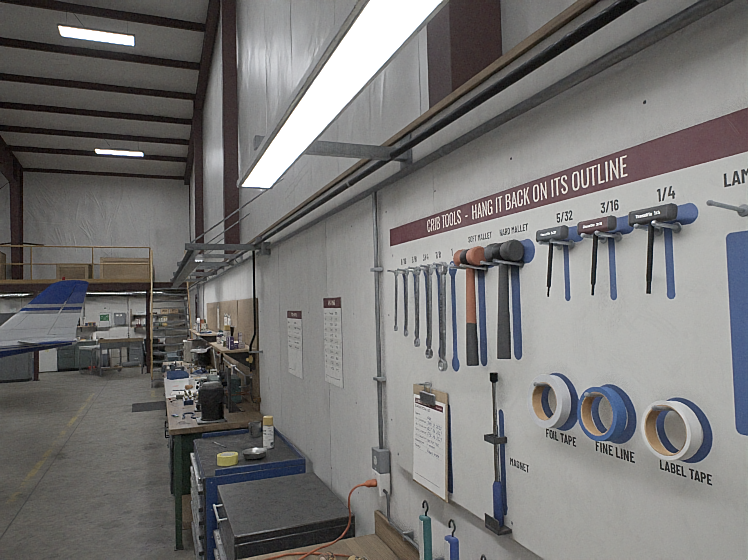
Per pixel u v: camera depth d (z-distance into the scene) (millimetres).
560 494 1184
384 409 2169
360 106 3181
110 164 17919
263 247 4290
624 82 1041
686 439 854
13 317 10998
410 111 2570
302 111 1272
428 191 1799
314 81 1105
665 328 934
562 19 1180
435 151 1678
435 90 1849
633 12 1020
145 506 5141
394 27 895
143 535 4485
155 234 19176
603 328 1064
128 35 10022
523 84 1327
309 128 1397
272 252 4240
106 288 15433
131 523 4743
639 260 983
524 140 1325
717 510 851
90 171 18449
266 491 2649
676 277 914
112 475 6130
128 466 6464
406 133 1930
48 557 4130
